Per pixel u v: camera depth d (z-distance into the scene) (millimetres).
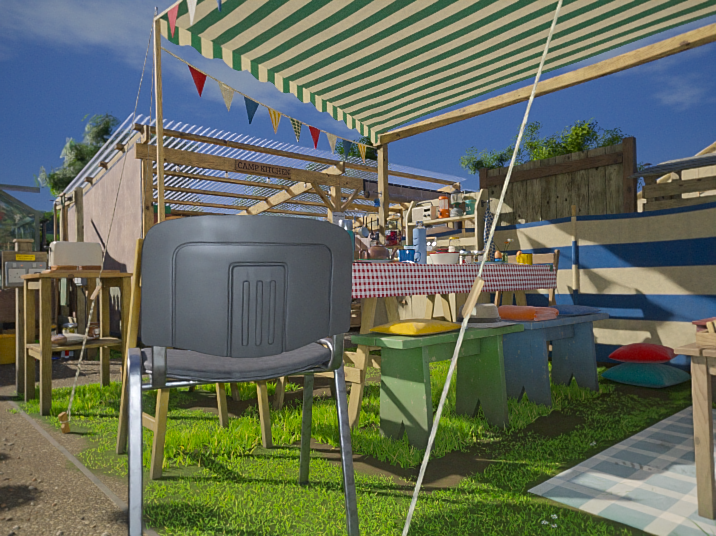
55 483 1778
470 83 3895
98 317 6118
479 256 3350
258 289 1141
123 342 2977
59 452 2105
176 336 1111
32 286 2936
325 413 2494
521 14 2948
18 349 3208
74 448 2150
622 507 1497
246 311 1139
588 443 2053
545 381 2572
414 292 2390
